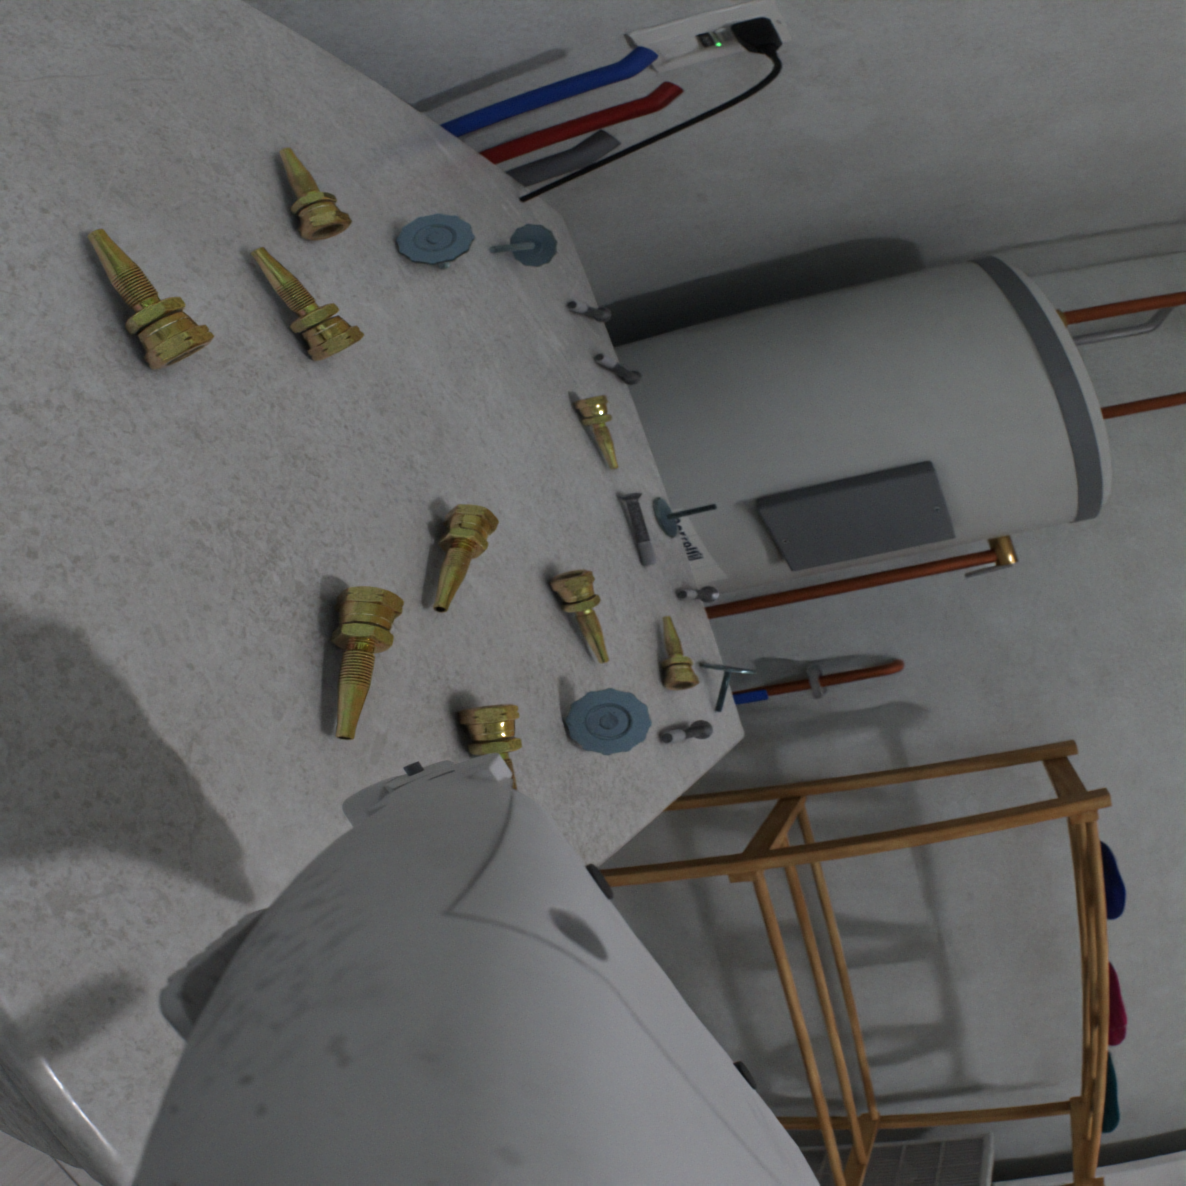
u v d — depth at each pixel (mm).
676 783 508
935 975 1402
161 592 212
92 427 201
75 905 156
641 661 516
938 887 1394
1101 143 717
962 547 1340
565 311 598
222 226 266
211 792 206
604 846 398
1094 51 507
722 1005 1556
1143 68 528
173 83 245
